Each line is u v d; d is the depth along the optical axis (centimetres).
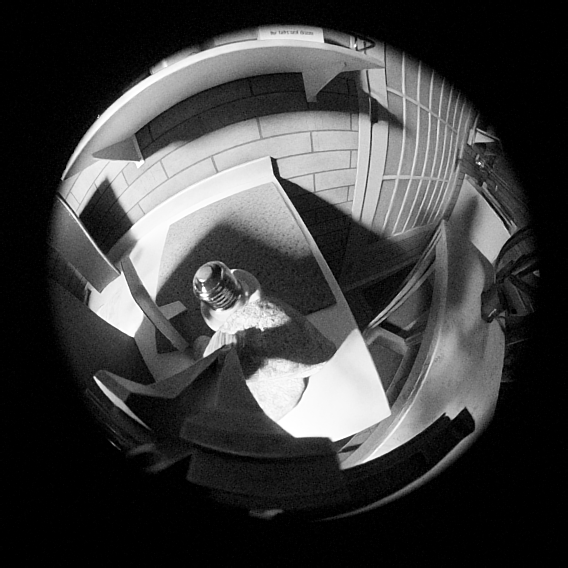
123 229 28.5
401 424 9.4
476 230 56.4
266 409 12.2
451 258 19.7
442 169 45.7
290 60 6.3
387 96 18.2
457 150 29.8
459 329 13.6
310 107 23.7
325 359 11.7
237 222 27.5
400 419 10.2
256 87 15.9
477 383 6.4
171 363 16.4
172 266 24.5
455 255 19.8
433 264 31.4
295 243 23.6
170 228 30.8
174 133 18.3
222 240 25.7
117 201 20.9
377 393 12.9
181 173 27.9
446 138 26.7
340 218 58.2
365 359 15.3
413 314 94.8
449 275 18.3
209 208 31.6
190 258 24.8
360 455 9.2
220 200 32.6
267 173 35.6
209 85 10.0
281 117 25.1
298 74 13.8
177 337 15.0
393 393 70.4
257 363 10.0
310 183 43.2
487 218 39.1
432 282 104.0
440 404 8.6
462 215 68.0
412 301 99.6
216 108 17.9
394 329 92.4
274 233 25.0
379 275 114.0
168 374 15.5
